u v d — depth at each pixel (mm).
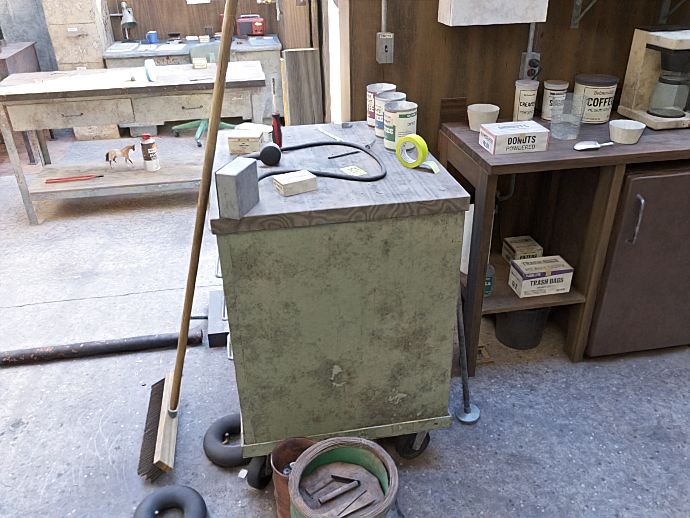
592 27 2309
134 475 1983
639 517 1801
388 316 1676
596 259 2204
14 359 2489
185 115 3594
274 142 1873
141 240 3527
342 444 1637
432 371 1806
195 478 1966
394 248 1571
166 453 1946
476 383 2350
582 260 2296
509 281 2393
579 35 2315
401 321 1693
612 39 2347
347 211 1485
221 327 2596
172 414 2087
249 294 1562
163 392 2198
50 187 3723
